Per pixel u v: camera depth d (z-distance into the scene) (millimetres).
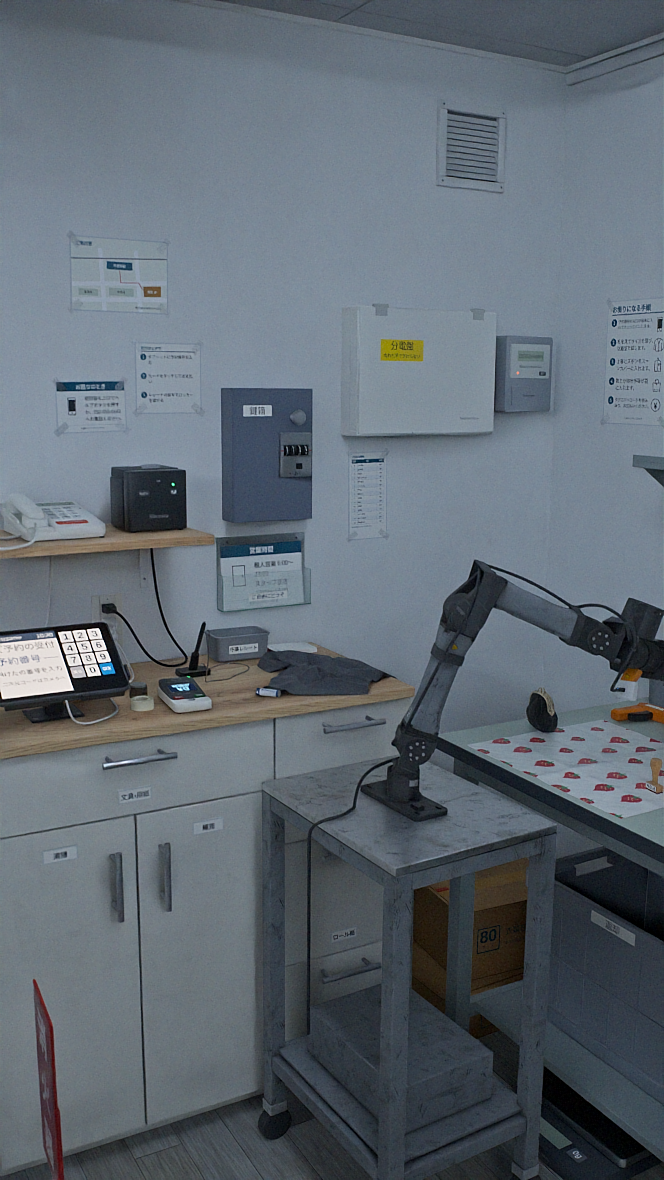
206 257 2471
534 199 2878
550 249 2930
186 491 2543
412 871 1787
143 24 2313
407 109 2652
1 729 2038
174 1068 2235
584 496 2948
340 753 2302
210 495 2574
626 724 2437
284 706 2204
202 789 2158
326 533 2742
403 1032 1837
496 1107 2056
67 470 2400
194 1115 2359
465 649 1978
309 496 2623
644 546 2768
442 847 1848
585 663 3001
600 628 1990
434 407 2733
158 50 2338
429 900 2820
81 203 2316
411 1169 1907
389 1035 1830
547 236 2918
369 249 2667
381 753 2354
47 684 2042
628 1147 2170
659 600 2738
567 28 2533
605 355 2830
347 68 2558
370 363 2624
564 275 2939
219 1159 2221
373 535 2809
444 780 2165
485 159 2771
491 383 2805
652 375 2691
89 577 2465
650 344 2687
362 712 2312
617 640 1995
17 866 1999
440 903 2765
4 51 2189
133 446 2463
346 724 2250
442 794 2090
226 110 2434
